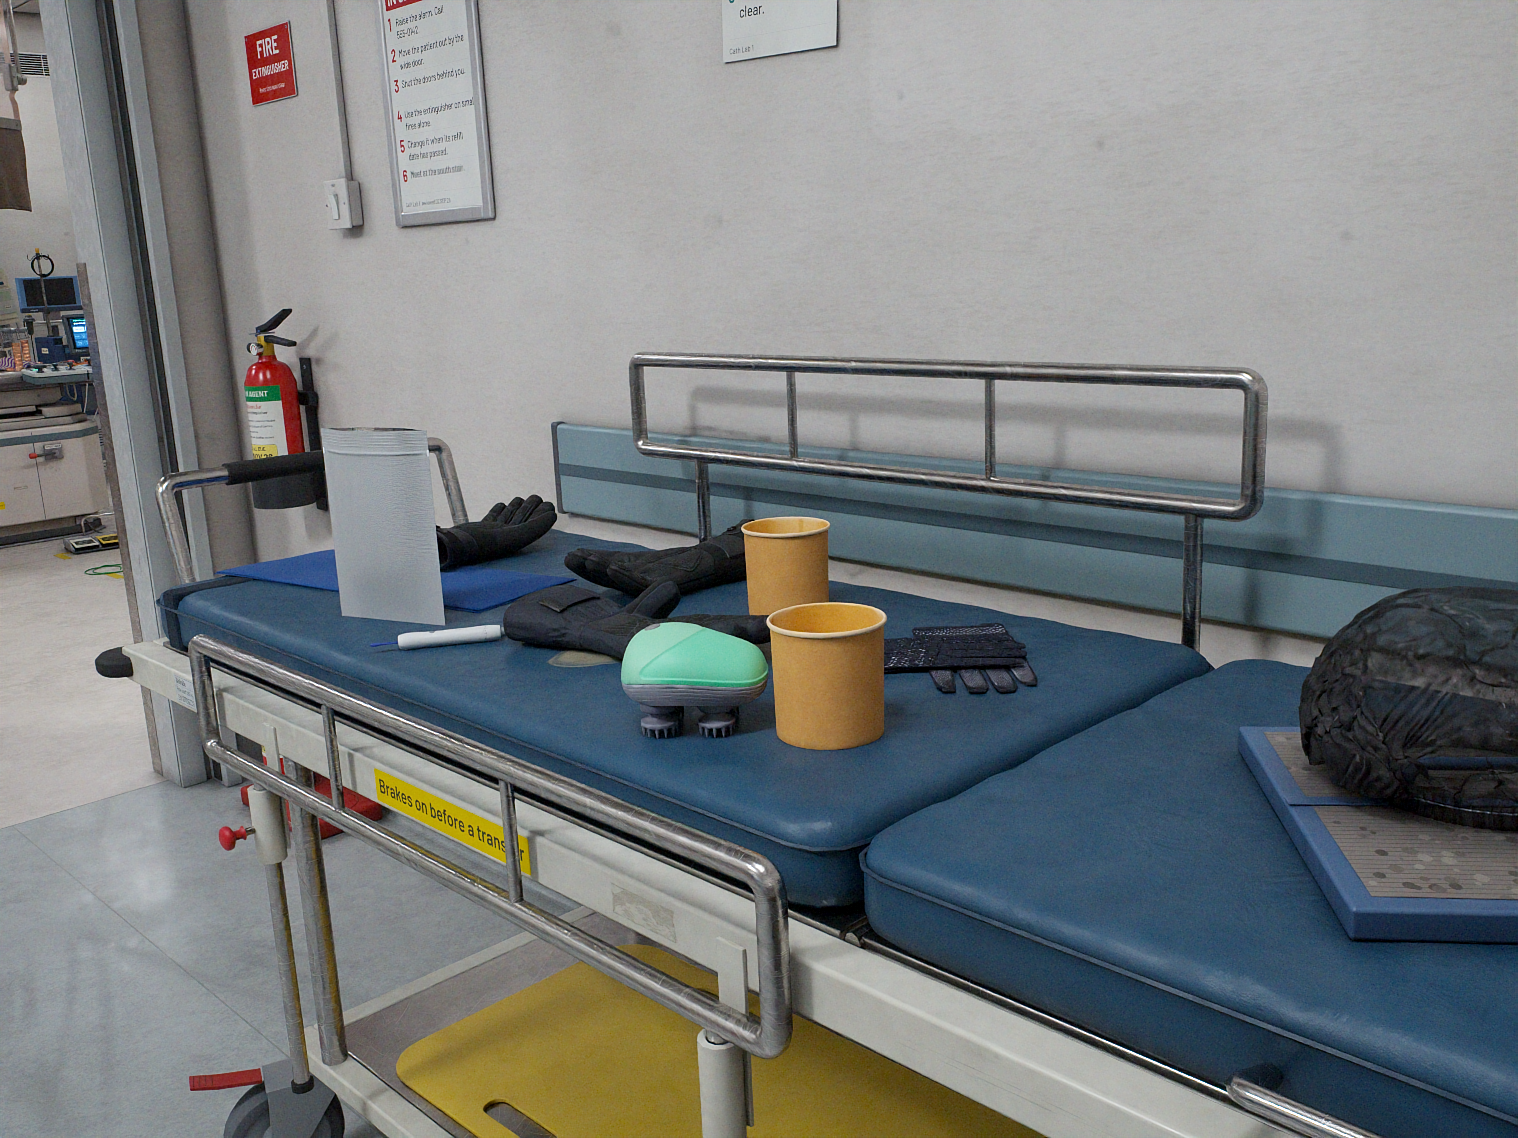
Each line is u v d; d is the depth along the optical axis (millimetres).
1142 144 1444
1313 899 806
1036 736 1112
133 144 2898
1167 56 1406
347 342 2753
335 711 1479
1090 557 1561
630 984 1029
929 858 888
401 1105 1620
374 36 2469
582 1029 1753
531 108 2180
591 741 1136
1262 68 1338
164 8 2972
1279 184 1348
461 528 1833
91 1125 1940
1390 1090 672
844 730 1081
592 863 1087
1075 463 1578
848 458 1801
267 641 1551
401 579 1521
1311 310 1349
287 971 1541
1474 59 1204
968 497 1671
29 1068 2089
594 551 1635
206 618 1669
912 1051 861
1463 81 1214
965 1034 827
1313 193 1326
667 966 1899
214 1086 1718
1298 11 1304
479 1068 1677
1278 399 1390
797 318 1850
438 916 2521
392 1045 1747
